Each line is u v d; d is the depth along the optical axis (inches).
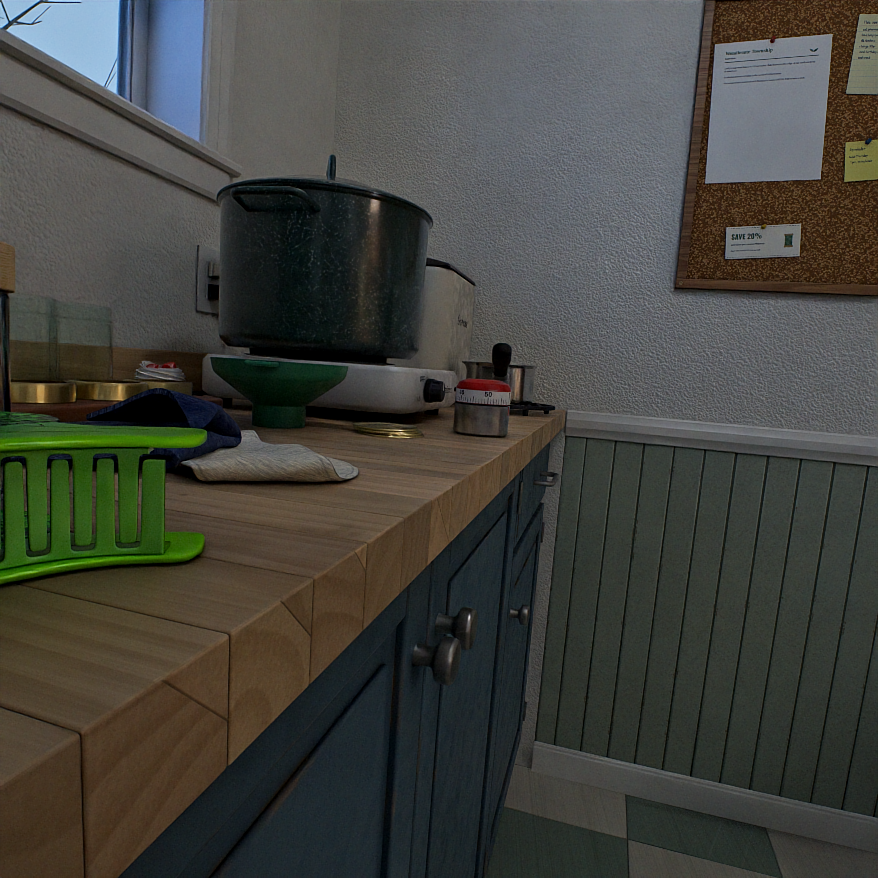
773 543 48.76
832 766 49.02
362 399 26.89
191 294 39.70
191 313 39.90
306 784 10.44
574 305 51.47
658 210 48.80
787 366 47.19
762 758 50.58
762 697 50.13
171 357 37.25
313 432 22.24
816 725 49.09
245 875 8.67
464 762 26.49
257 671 6.22
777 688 49.71
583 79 49.45
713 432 48.82
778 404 47.64
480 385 24.71
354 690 12.71
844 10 43.35
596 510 52.62
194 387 39.66
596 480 52.37
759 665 49.95
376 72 54.46
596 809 51.66
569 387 52.26
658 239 49.02
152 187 35.35
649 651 52.54
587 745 54.92
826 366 46.39
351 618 8.62
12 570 6.43
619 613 52.93
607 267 50.38
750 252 46.74
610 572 52.82
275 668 6.59
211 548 8.12
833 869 46.28
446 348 42.94
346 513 10.58
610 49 48.62
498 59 51.25
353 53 54.91
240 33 41.52
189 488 11.61
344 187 26.55
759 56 45.24
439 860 23.22
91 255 31.73
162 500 7.20
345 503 11.33
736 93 45.95
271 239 26.92
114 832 4.41
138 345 35.66
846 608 47.66
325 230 26.75
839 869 46.31
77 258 30.92
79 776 4.05
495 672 33.45
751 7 45.08
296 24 48.14
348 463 15.42
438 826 22.31
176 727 5.02
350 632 8.64
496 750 36.98
